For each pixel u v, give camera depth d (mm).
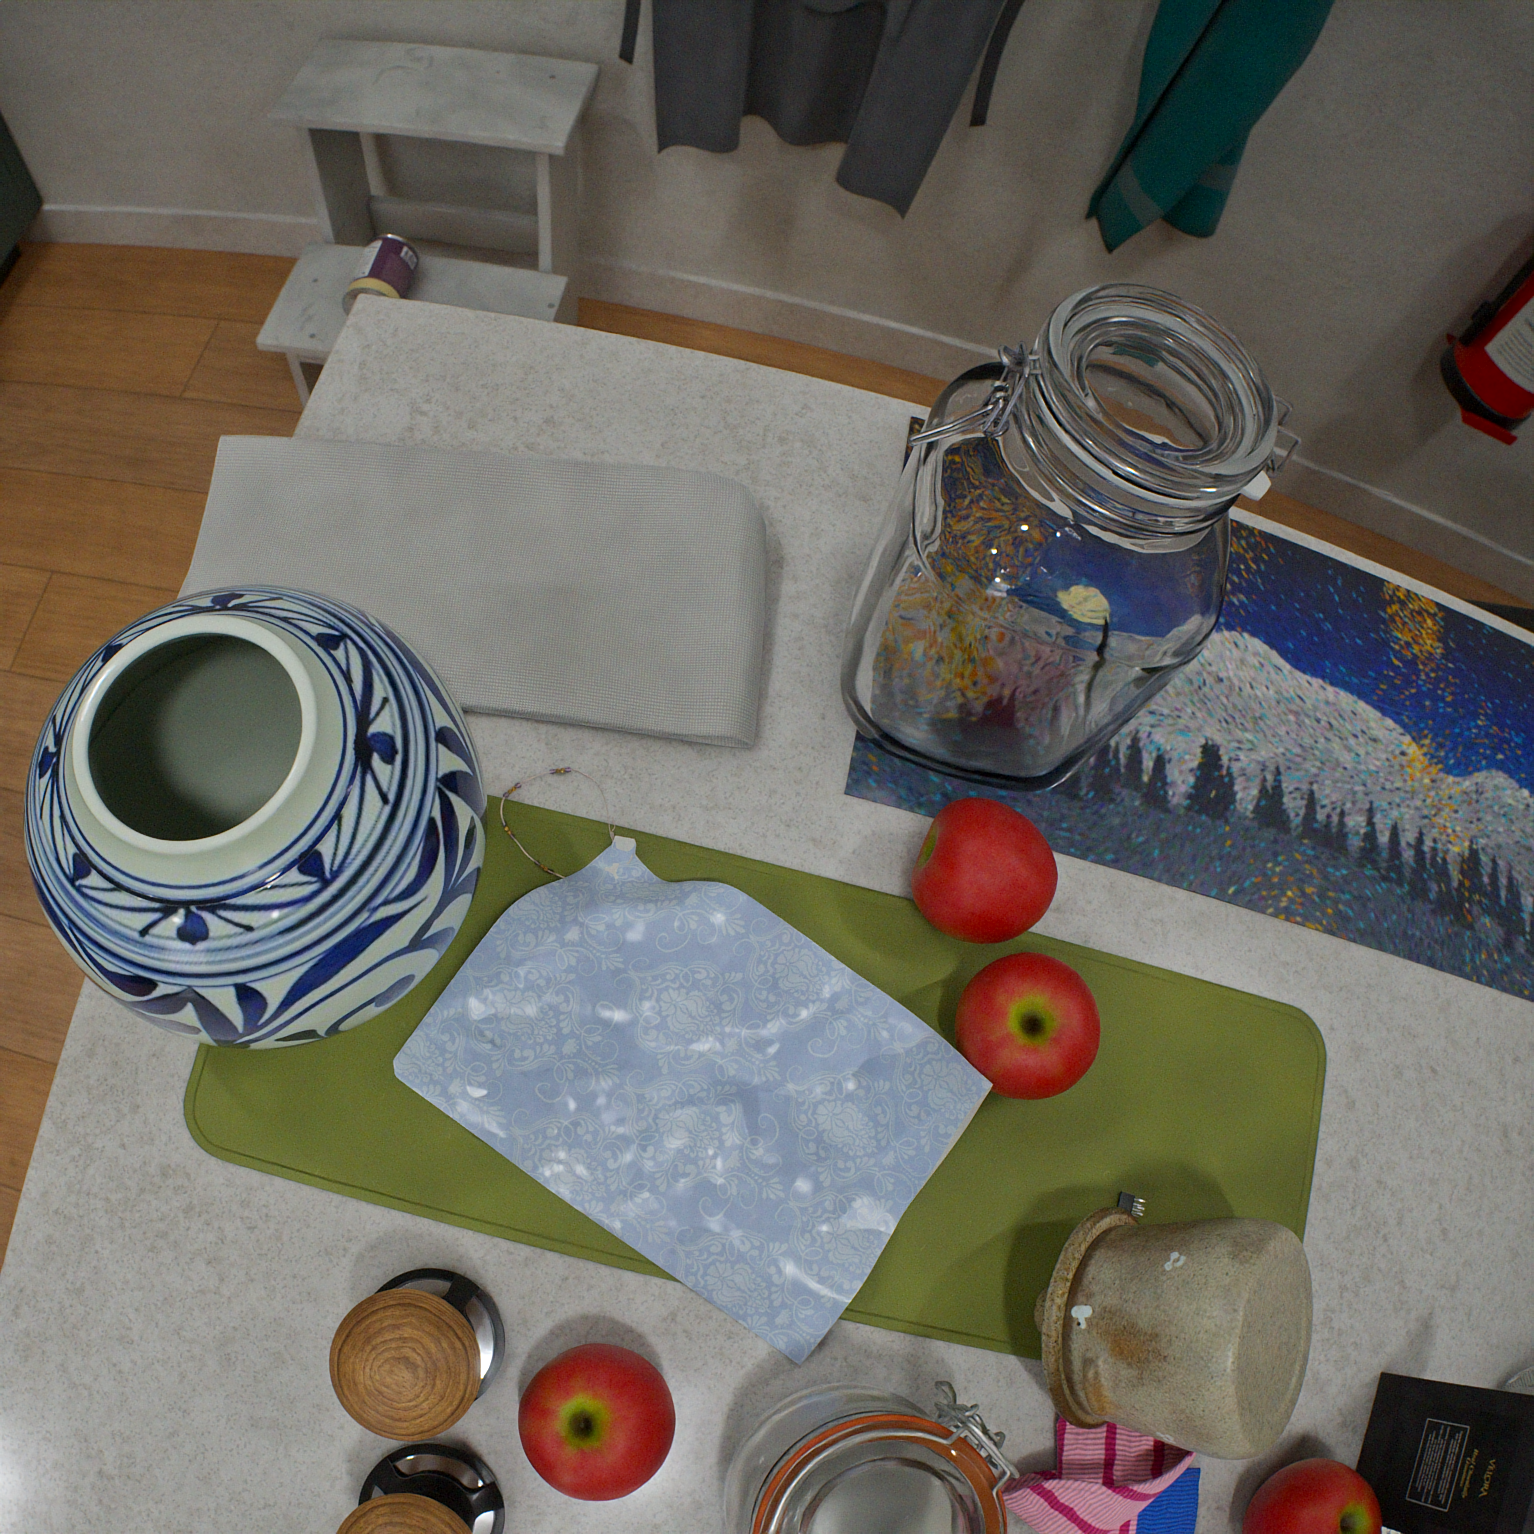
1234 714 582
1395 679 590
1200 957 554
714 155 1377
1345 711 585
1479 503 1498
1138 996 548
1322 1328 515
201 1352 510
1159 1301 417
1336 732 582
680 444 613
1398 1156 533
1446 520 1567
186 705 510
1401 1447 470
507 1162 529
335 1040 540
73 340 1698
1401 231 1104
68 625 1579
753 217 1475
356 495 593
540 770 570
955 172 1295
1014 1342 513
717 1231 514
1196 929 558
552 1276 520
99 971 408
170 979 396
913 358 1660
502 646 575
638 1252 521
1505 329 1058
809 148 1325
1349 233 1146
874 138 1171
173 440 1649
